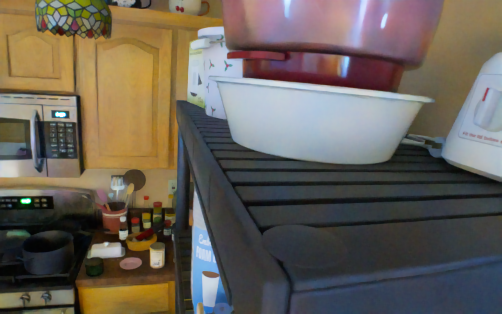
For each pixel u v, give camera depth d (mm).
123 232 1794
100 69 1504
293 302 126
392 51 281
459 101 550
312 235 161
